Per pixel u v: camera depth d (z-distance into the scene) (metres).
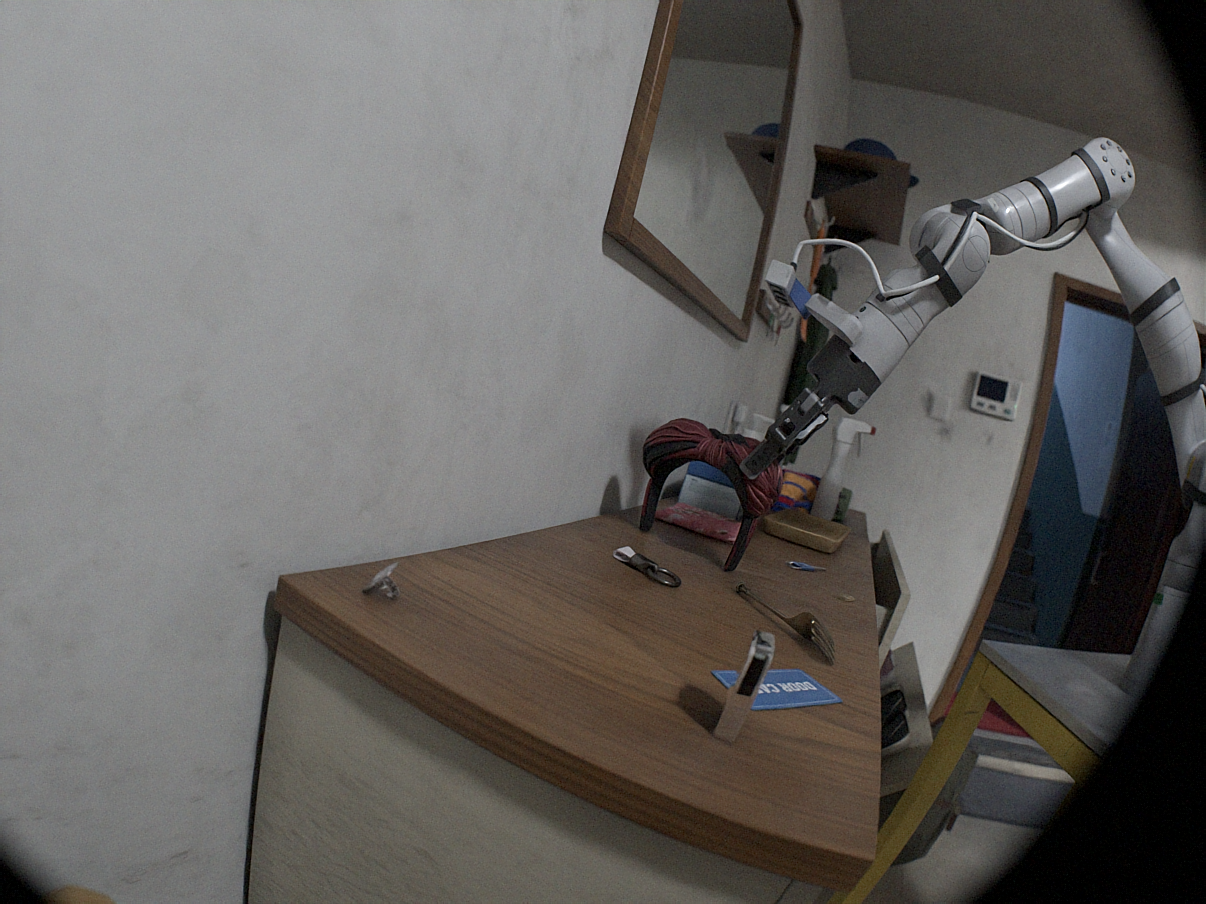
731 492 0.943
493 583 0.458
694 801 0.224
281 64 0.298
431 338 0.457
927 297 0.558
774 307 1.470
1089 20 1.200
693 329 0.975
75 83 0.210
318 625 0.338
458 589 0.427
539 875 0.257
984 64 1.793
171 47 0.244
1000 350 1.967
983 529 1.906
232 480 0.335
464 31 0.405
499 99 0.456
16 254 0.208
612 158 0.625
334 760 0.334
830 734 0.297
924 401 2.115
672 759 0.259
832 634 0.486
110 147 0.234
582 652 0.371
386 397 0.432
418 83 0.385
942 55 1.893
